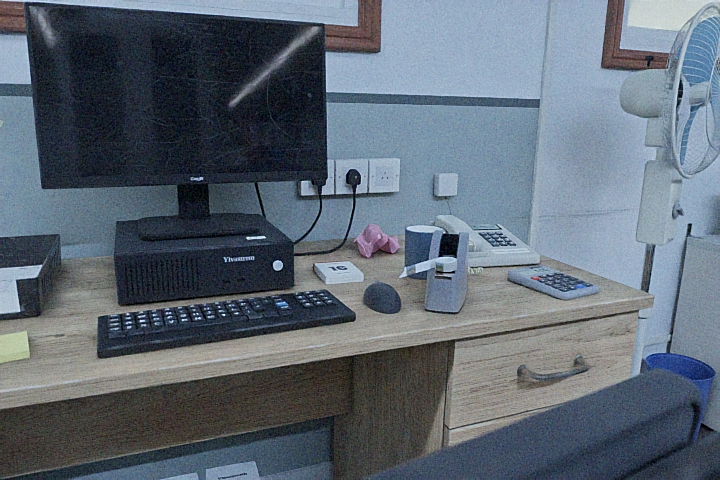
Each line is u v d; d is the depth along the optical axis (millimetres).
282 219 1381
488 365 936
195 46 1001
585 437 241
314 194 1368
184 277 938
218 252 951
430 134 1484
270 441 1509
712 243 1851
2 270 1088
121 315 837
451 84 1475
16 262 1120
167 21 977
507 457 222
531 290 1042
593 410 256
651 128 1407
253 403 1271
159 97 991
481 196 1591
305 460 1565
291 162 1101
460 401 930
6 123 1114
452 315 907
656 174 1398
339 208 1433
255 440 1491
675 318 2007
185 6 1193
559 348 990
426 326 858
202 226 1050
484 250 1213
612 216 1803
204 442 1435
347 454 1432
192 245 953
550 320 940
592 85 1653
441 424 957
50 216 1183
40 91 920
